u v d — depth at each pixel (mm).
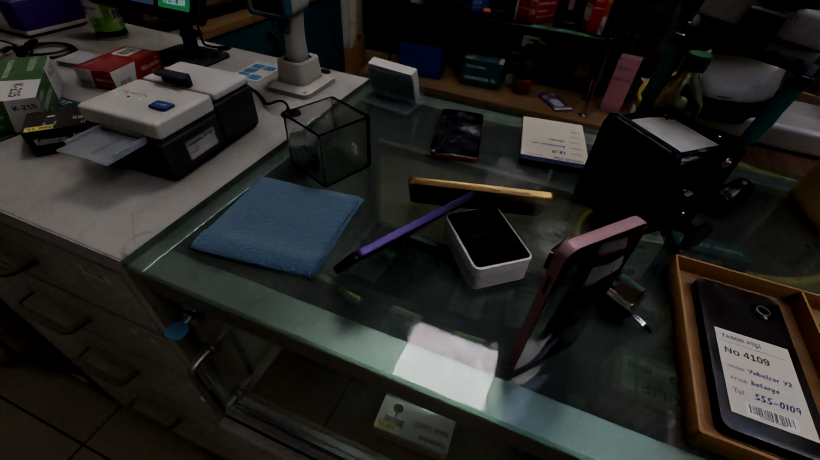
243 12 1348
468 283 393
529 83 1901
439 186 414
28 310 591
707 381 331
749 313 375
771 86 732
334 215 453
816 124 750
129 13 1038
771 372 328
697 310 380
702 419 306
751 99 745
